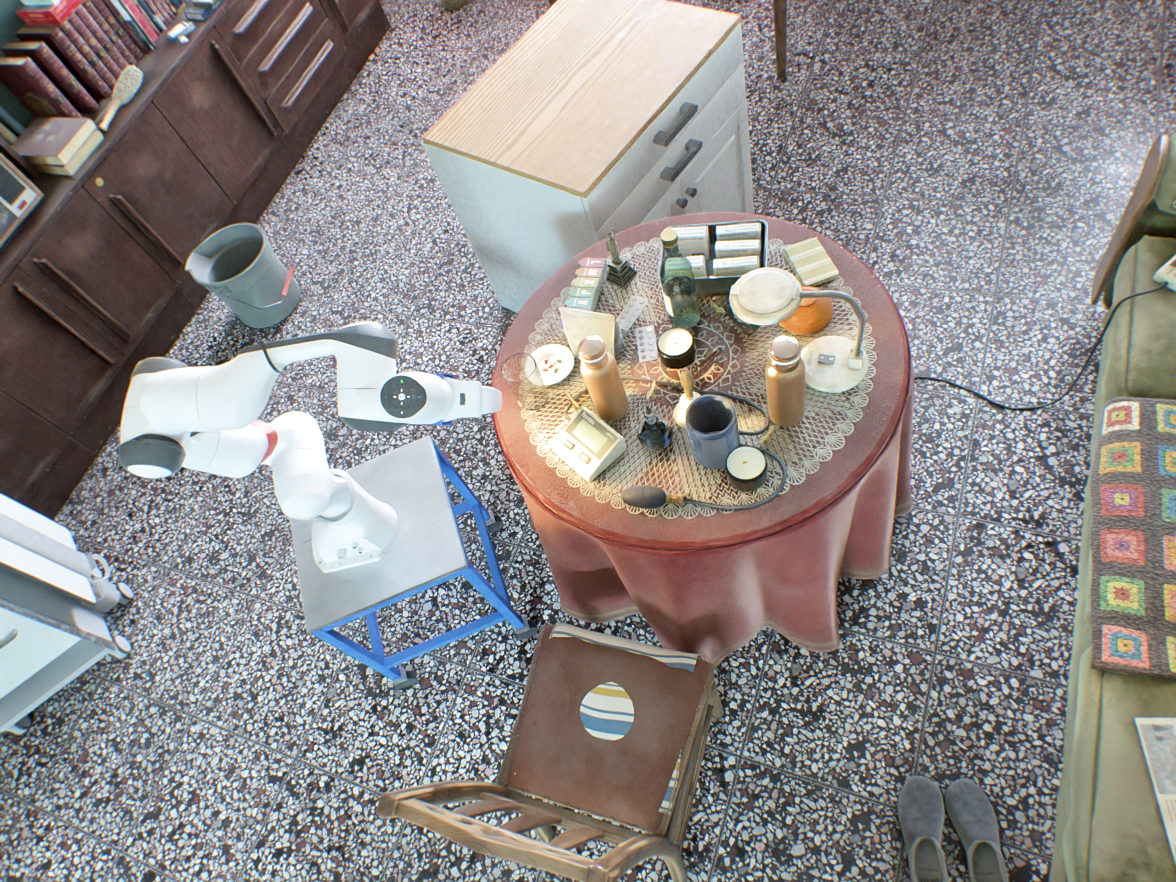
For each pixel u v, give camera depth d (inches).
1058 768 72.84
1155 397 70.68
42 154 109.37
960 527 85.82
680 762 64.49
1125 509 65.93
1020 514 84.98
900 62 123.54
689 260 70.30
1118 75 111.78
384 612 97.44
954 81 118.78
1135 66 111.86
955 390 93.91
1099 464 69.41
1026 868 69.74
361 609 73.14
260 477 112.88
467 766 85.75
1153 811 55.67
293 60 141.37
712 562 62.32
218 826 89.06
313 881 83.65
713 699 74.14
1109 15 117.89
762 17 137.16
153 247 123.24
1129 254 79.16
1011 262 100.80
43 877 91.01
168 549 110.40
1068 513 83.85
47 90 111.61
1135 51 113.22
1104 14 118.23
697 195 99.26
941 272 102.57
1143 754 57.49
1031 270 99.52
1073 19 119.24
